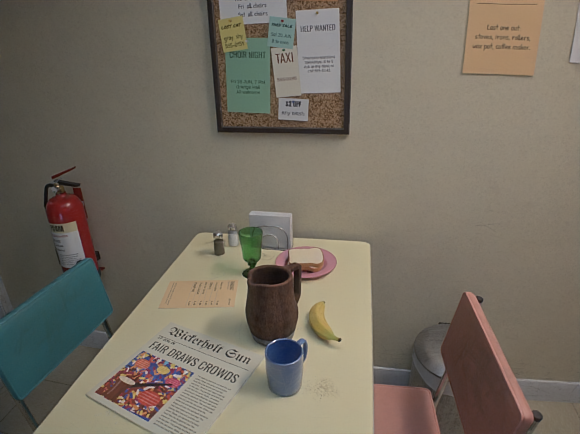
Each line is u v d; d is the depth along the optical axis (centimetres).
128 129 146.9
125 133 147.8
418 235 142.5
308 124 132.6
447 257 143.9
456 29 113.3
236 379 85.5
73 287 114.9
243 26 123.1
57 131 153.0
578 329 145.6
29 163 162.0
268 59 126.1
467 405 86.8
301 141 136.5
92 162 155.8
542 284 141.0
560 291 140.7
